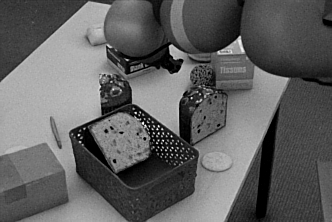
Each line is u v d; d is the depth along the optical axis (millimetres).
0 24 3838
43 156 1535
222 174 1630
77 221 1503
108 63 2059
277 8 1085
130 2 1392
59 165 1508
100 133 1587
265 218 2543
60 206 1543
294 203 2609
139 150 1601
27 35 3729
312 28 1103
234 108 1857
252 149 1708
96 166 1520
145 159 1597
